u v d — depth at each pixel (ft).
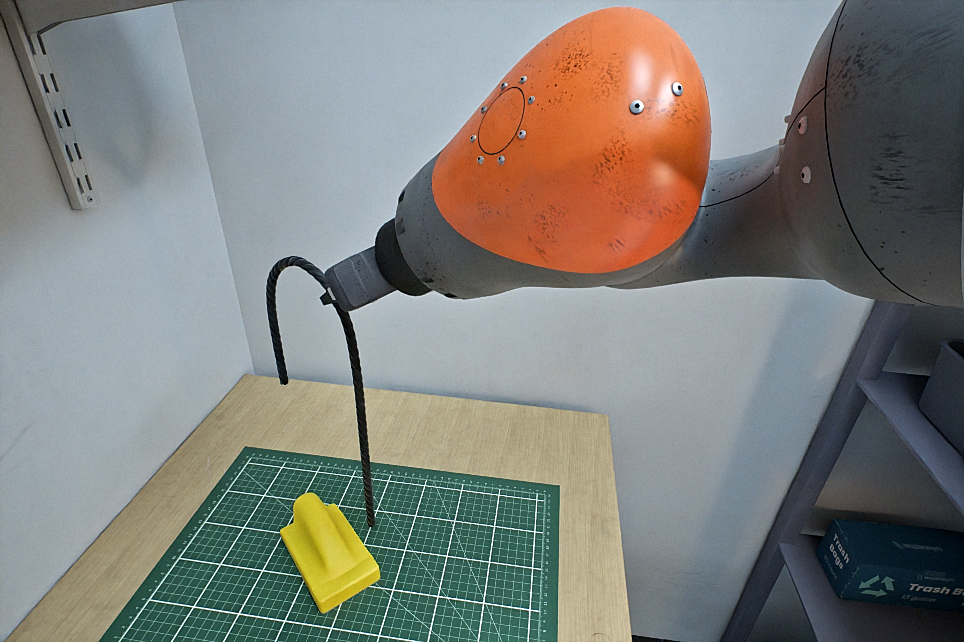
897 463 2.849
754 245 0.946
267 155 2.452
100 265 1.957
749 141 2.161
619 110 0.756
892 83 0.506
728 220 1.007
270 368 3.085
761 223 0.907
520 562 2.015
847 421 2.617
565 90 0.799
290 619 1.795
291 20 2.158
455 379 2.952
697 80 0.797
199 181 2.462
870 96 0.525
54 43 1.697
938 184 0.500
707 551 3.369
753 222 0.936
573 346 2.748
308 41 2.188
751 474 3.015
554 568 1.999
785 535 3.048
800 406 2.751
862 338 2.470
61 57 1.725
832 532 2.883
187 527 2.093
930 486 2.896
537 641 1.762
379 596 1.877
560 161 0.800
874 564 2.643
